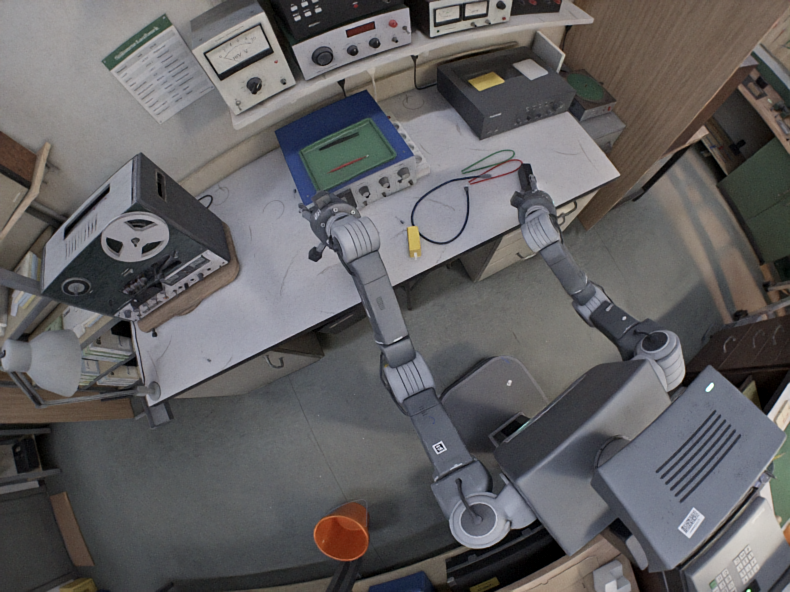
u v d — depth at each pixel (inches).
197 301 37.05
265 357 42.05
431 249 36.42
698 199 65.68
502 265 60.13
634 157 42.44
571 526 13.79
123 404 64.74
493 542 15.18
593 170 37.04
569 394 21.40
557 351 61.51
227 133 36.49
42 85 15.09
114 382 57.66
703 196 65.70
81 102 19.81
